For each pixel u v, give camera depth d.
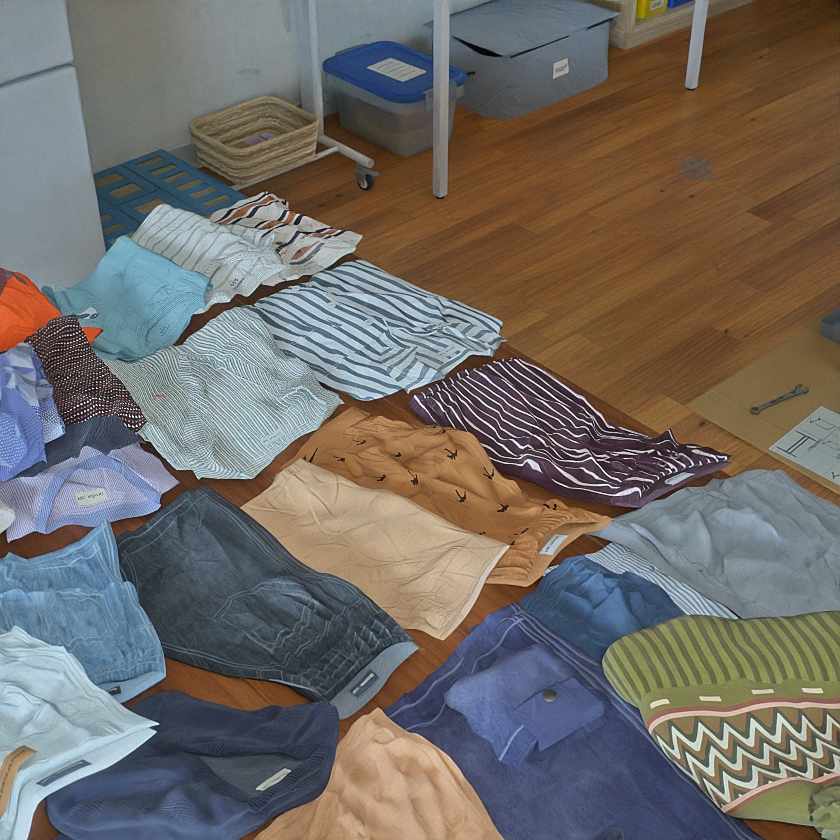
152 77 3.607
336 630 1.284
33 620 1.305
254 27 3.762
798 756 1.095
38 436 1.420
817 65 4.406
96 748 1.078
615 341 3.087
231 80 3.794
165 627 1.298
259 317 1.726
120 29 3.470
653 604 1.290
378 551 1.392
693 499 1.429
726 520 1.385
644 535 1.376
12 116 2.648
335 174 3.772
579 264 3.367
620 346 3.071
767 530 1.356
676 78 4.315
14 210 2.752
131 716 1.104
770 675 1.150
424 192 3.682
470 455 1.503
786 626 1.189
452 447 1.500
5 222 2.750
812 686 1.154
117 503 1.451
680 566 1.328
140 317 1.739
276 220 1.926
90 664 1.245
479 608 1.346
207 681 1.269
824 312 3.185
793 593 1.299
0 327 1.637
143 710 1.192
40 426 1.424
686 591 1.333
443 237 3.480
